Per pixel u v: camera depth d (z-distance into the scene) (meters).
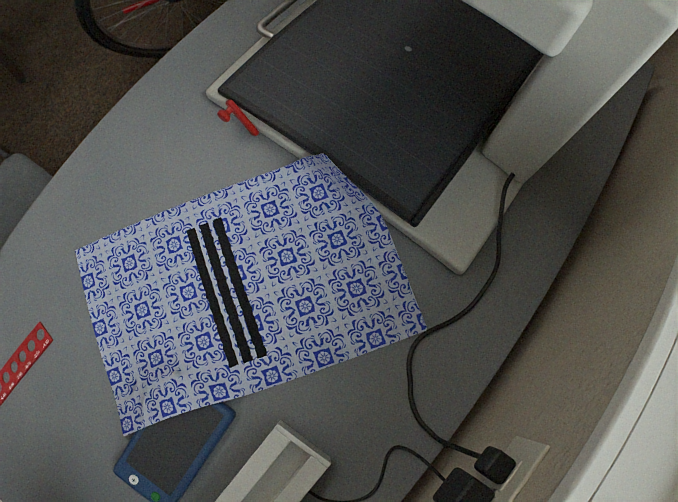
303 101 0.523
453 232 0.531
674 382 0.260
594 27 0.273
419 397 0.523
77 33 1.422
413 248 0.549
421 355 0.530
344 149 0.514
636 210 0.473
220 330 0.529
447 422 0.519
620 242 0.471
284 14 0.603
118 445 0.506
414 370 0.527
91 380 0.518
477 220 0.534
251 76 0.528
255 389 0.516
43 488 0.493
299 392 0.521
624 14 0.241
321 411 0.519
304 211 0.553
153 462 0.484
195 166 0.561
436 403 0.522
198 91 0.579
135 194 0.555
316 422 0.517
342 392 0.522
